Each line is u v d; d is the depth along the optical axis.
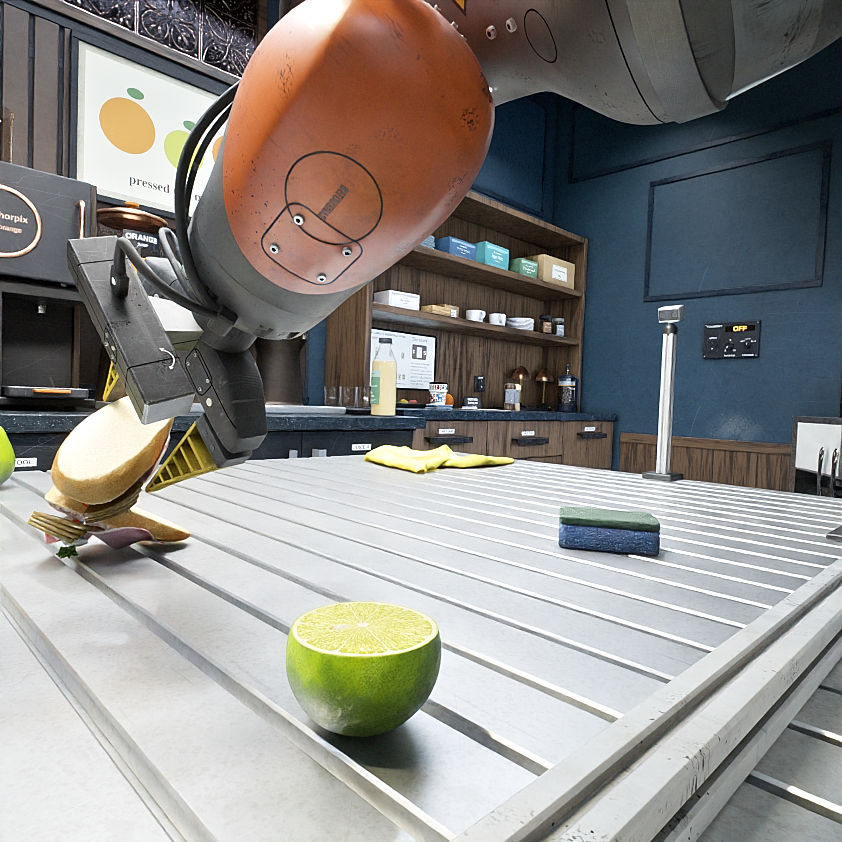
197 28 2.058
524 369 3.287
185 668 0.306
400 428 1.880
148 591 0.420
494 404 3.283
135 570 0.467
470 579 0.477
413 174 0.284
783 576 0.521
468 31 0.344
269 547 0.553
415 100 0.265
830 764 0.244
